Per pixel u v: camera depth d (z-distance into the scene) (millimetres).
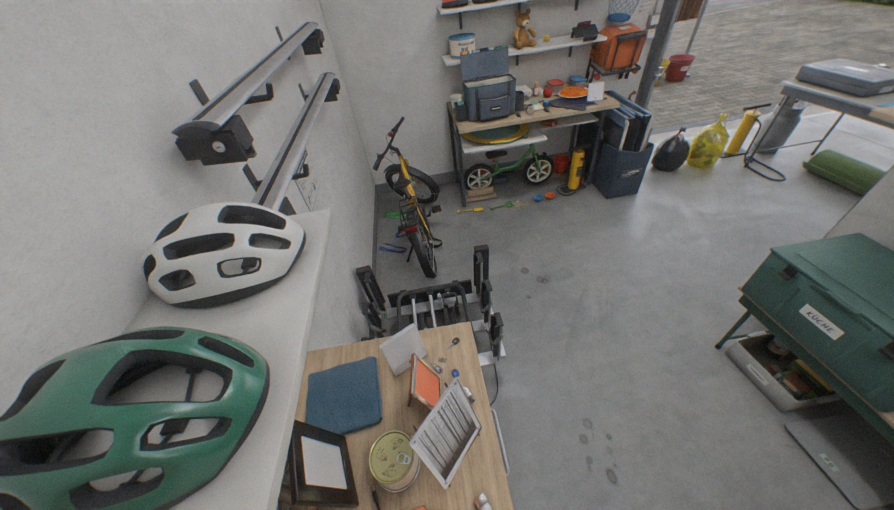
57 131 467
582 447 1519
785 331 1387
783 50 5011
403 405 863
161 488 304
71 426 284
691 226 2494
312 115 1241
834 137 3154
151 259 498
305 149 1417
